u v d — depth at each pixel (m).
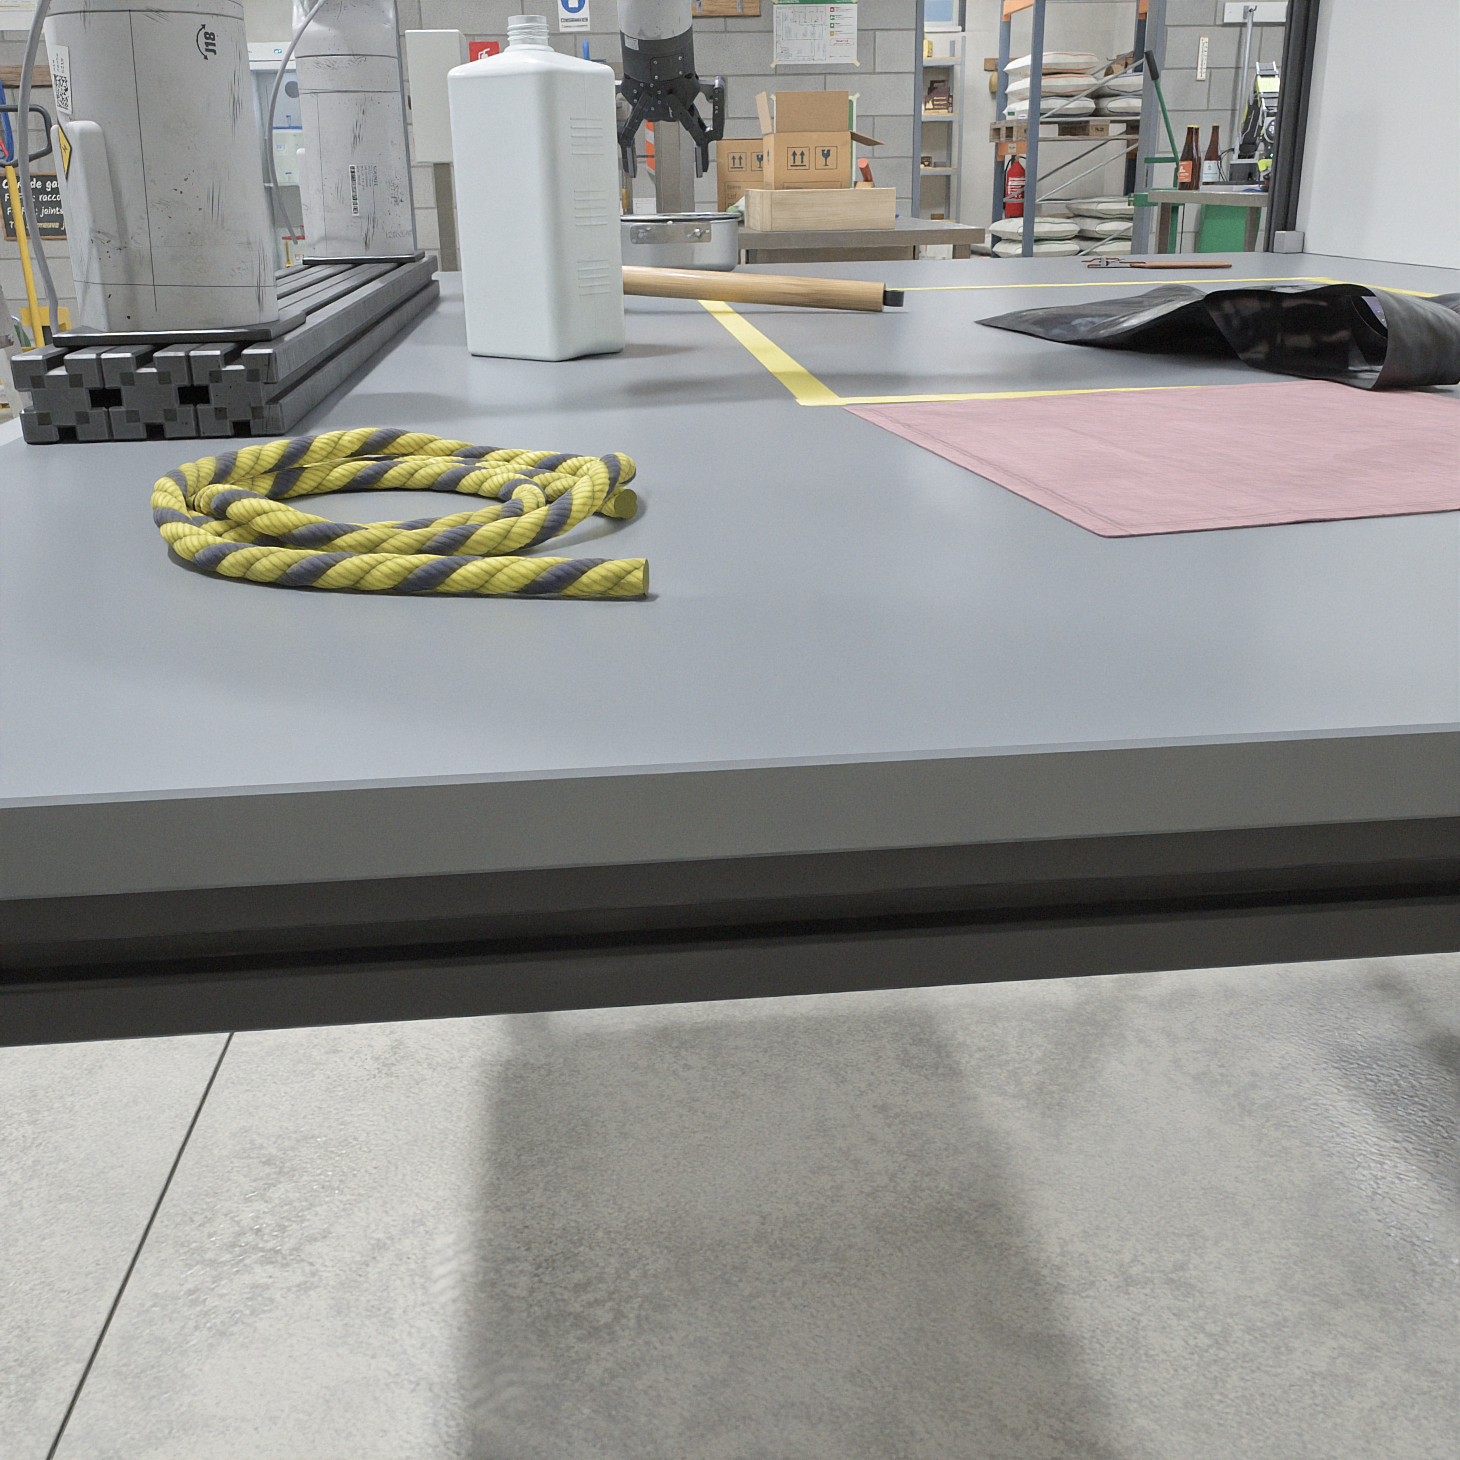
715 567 0.461
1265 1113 1.591
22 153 0.678
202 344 0.728
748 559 0.470
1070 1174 1.500
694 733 0.325
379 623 0.410
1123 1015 1.779
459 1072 1.691
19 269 7.613
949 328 1.135
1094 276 1.637
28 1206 1.483
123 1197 1.494
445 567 0.431
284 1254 1.410
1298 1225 1.422
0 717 0.343
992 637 0.387
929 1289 1.350
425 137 3.693
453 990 0.331
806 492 0.566
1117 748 0.316
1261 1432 1.191
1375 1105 1.600
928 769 0.313
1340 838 0.340
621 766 0.308
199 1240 1.431
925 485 0.574
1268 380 0.833
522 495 0.516
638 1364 1.271
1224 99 7.783
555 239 0.949
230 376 0.700
